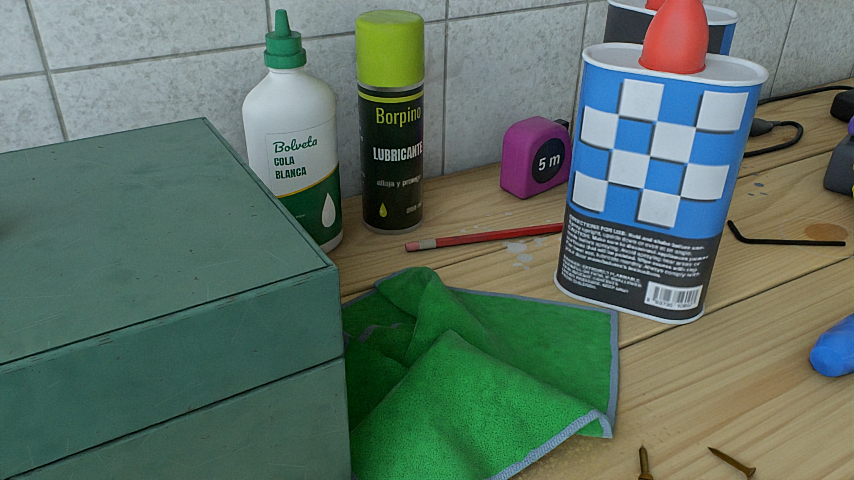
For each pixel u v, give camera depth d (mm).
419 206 564
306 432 301
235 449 284
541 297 491
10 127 465
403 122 514
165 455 267
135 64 484
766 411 401
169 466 270
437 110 622
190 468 276
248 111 464
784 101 829
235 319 255
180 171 339
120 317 242
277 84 464
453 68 610
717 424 392
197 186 325
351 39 552
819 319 474
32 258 273
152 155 354
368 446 360
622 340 453
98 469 254
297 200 496
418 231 567
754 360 438
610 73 407
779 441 382
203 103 519
